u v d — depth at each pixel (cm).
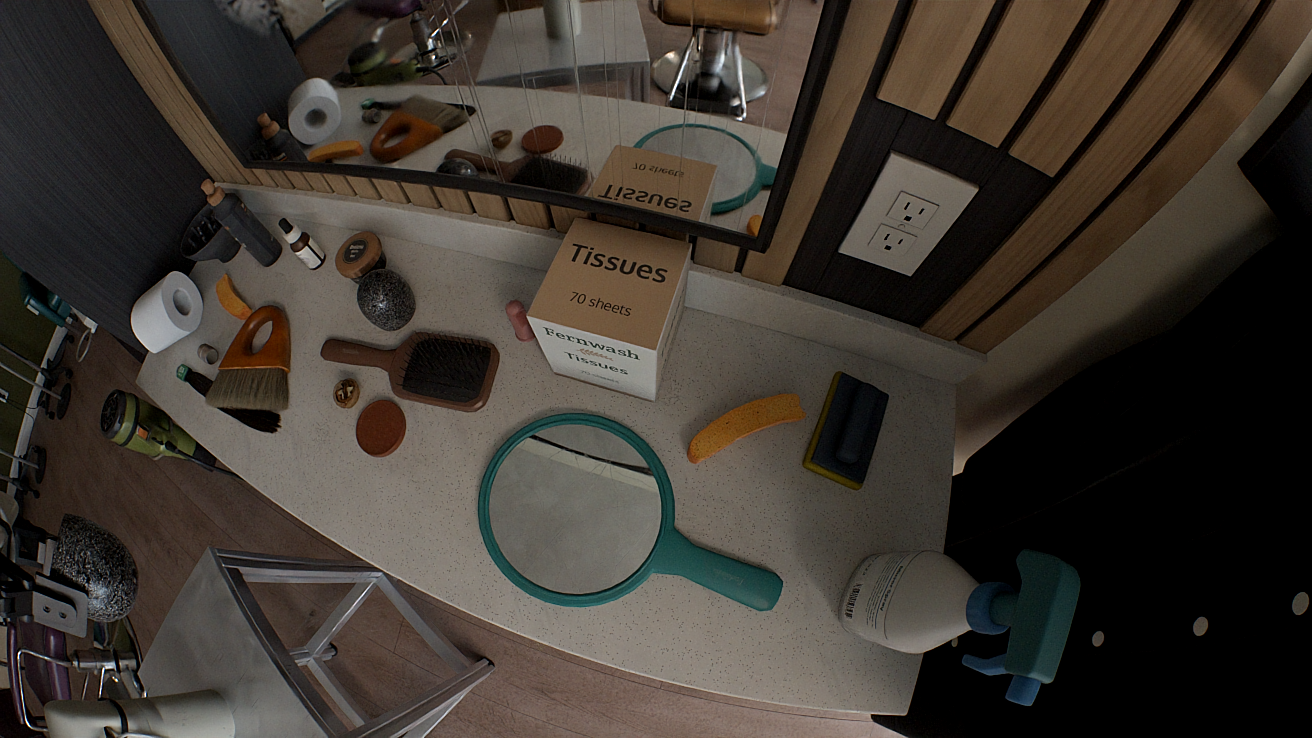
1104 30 11.9
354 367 47.0
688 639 37.3
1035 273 30.2
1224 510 15.2
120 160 31.4
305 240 48.4
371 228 53.7
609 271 37.9
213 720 30.4
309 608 99.9
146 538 97.8
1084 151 19.1
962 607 23.2
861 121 25.6
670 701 97.8
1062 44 14.2
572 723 94.2
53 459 99.3
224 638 39.7
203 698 31.8
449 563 39.2
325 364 47.0
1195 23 7.4
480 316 50.0
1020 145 21.2
